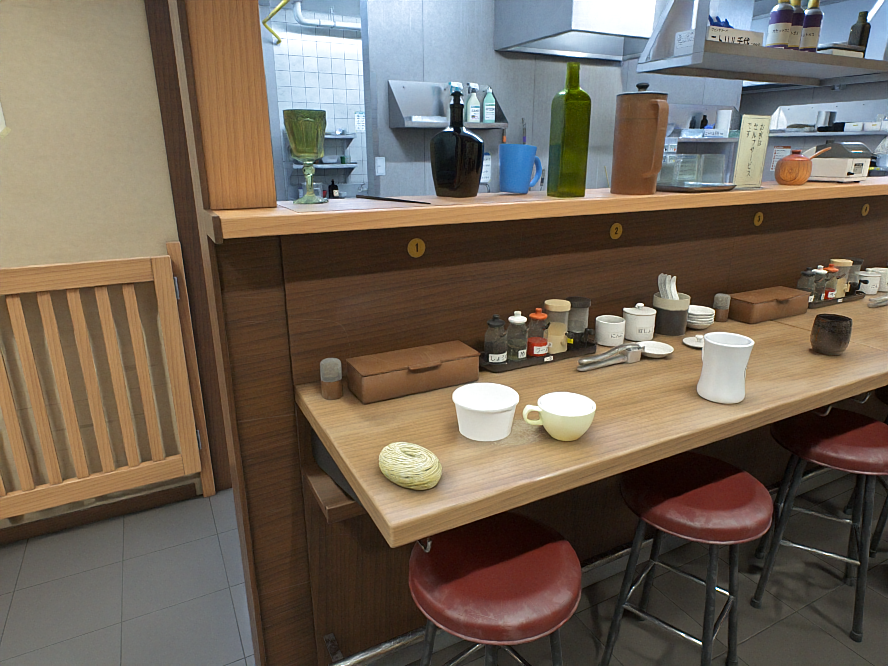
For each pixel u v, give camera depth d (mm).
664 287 1544
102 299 1923
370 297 1228
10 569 1918
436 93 3944
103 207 1912
